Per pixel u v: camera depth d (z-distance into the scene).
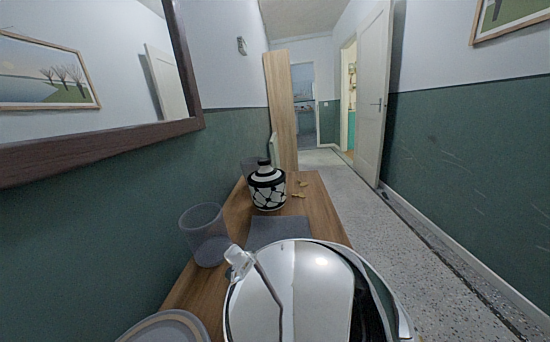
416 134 1.262
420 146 1.230
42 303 0.120
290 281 0.120
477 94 0.786
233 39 0.768
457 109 0.903
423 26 1.060
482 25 0.713
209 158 0.459
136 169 0.227
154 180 0.259
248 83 1.038
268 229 0.350
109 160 0.190
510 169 0.675
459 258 0.917
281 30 2.834
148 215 0.240
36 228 0.123
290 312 0.099
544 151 0.565
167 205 0.283
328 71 3.316
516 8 0.588
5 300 0.103
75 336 0.137
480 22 0.719
